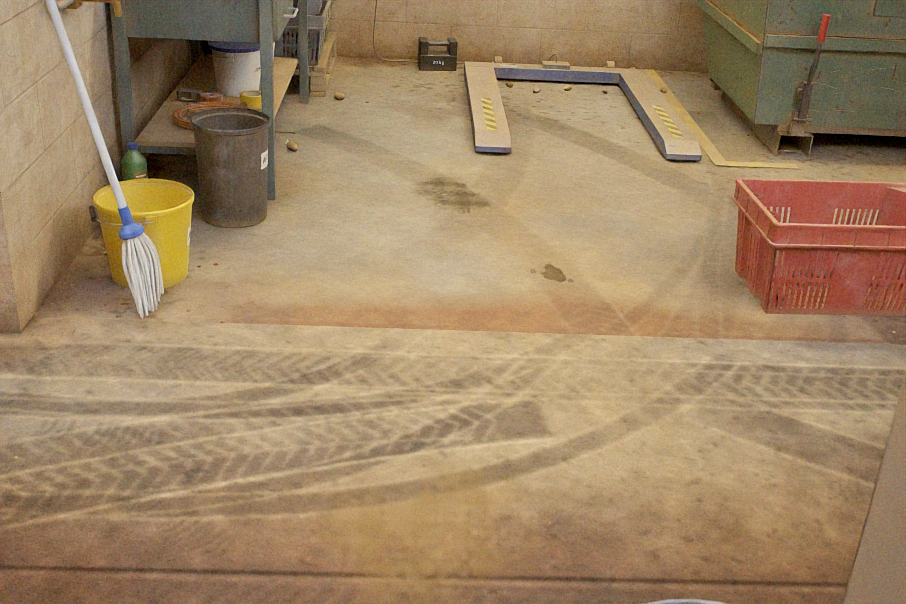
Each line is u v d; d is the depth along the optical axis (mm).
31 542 2148
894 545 1568
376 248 3557
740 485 2450
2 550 2122
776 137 4679
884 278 3222
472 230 3741
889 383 2914
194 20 3646
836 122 4649
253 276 3314
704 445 2592
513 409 2694
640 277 3457
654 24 5877
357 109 4998
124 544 2157
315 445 2507
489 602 2060
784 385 2874
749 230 3415
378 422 2609
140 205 3312
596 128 4921
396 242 3611
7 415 2553
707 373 2912
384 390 2745
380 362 2874
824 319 3249
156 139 3807
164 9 3627
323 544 2189
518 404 2717
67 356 2817
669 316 3213
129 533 2189
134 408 2609
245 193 3599
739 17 4822
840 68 4543
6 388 2661
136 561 2113
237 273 3328
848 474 2512
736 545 2254
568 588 2108
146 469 2388
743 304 3315
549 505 2346
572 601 2075
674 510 2353
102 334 2934
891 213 3480
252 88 4357
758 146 4800
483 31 5867
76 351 2843
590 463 2498
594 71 5580
